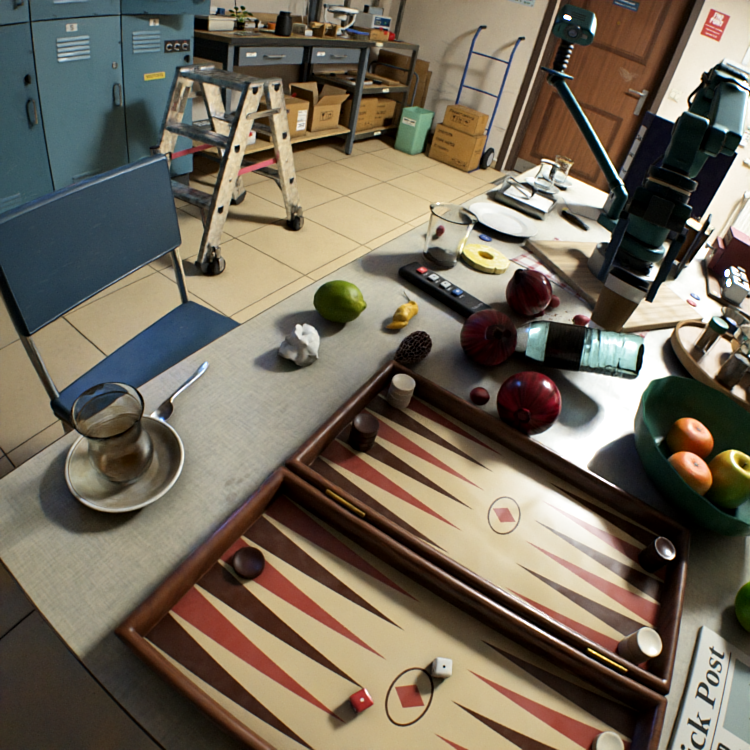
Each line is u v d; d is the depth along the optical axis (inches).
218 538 13.86
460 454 19.52
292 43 90.20
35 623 33.86
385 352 23.88
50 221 24.68
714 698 13.19
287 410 19.84
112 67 67.57
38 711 29.00
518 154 154.91
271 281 77.67
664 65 113.33
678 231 21.97
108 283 30.50
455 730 11.77
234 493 16.48
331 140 143.26
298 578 14.39
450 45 139.17
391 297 27.68
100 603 12.59
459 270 31.90
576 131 139.60
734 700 13.15
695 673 13.86
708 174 43.92
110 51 65.47
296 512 16.11
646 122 43.19
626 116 128.44
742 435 22.19
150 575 13.64
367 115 138.18
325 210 102.04
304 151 130.37
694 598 16.50
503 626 13.93
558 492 18.99
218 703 11.18
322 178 116.34
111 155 77.77
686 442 21.17
